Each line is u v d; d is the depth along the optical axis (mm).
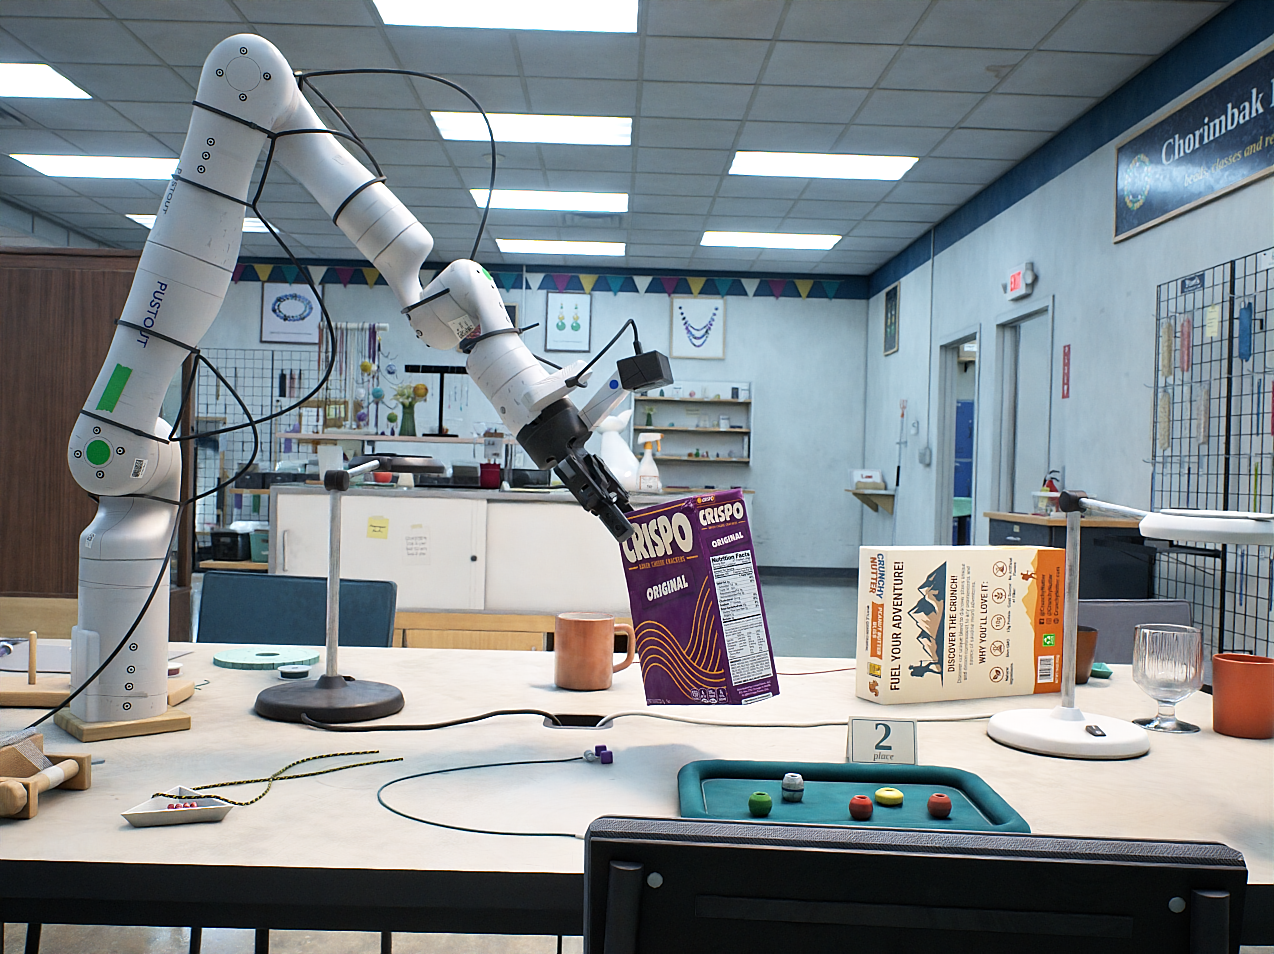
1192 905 664
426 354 11331
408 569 4106
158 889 829
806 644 6910
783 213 8808
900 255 10178
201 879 830
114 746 1159
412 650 1809
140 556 1210
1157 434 5266
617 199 8520
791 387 11409
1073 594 1288
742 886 686
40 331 4176
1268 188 4404
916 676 1497
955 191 7974
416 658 1736
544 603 4134
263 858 846
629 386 1210
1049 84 5753
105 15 5170
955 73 5638
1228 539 986
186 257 1181
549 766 1131
